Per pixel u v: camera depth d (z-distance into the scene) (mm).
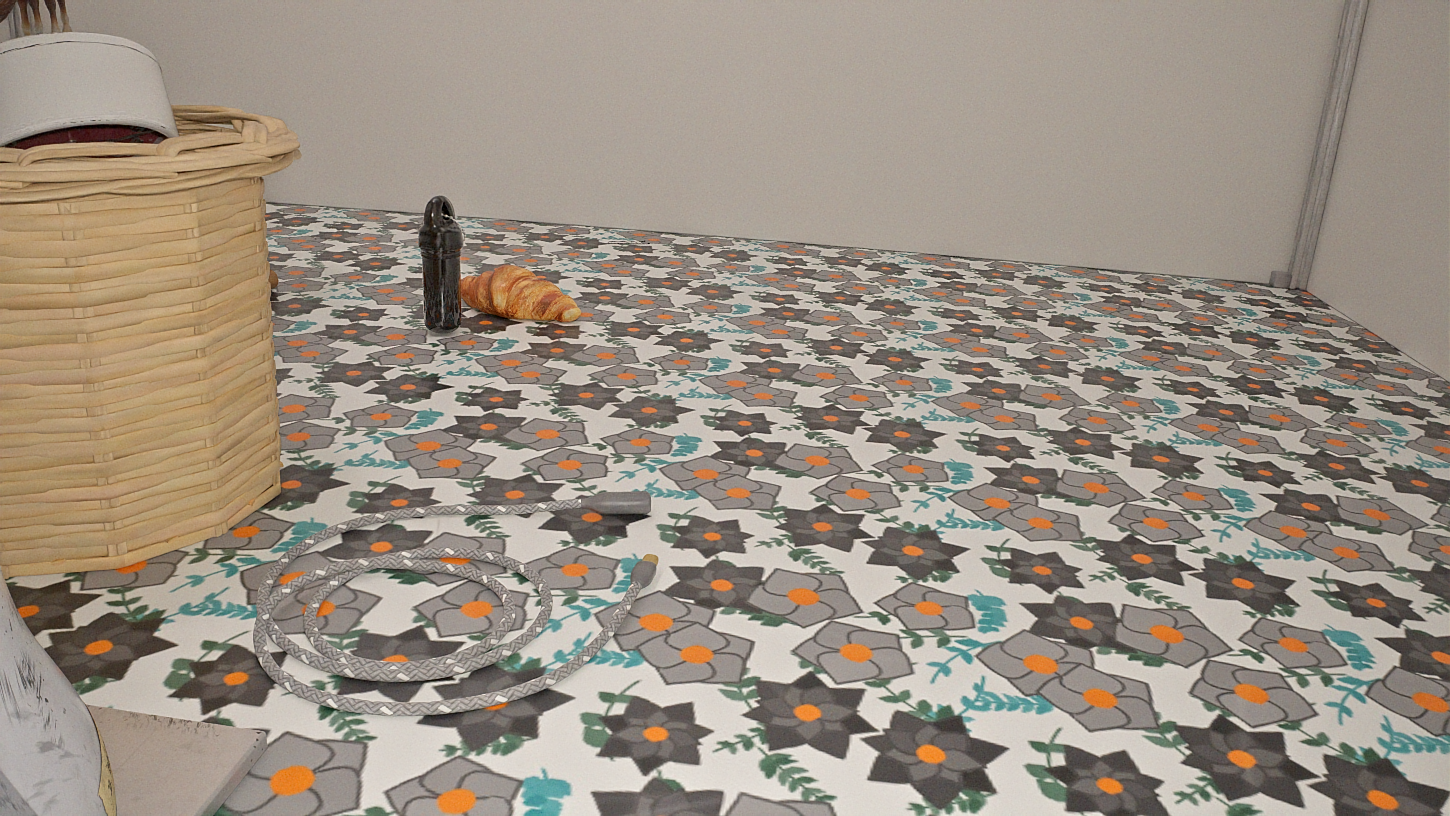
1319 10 1245
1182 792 430
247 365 588
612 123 1385
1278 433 836
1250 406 894
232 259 561
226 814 388
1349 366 1026
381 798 402
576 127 1392
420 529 606
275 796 398
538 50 1365
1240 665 521
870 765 437
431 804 401
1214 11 1260
